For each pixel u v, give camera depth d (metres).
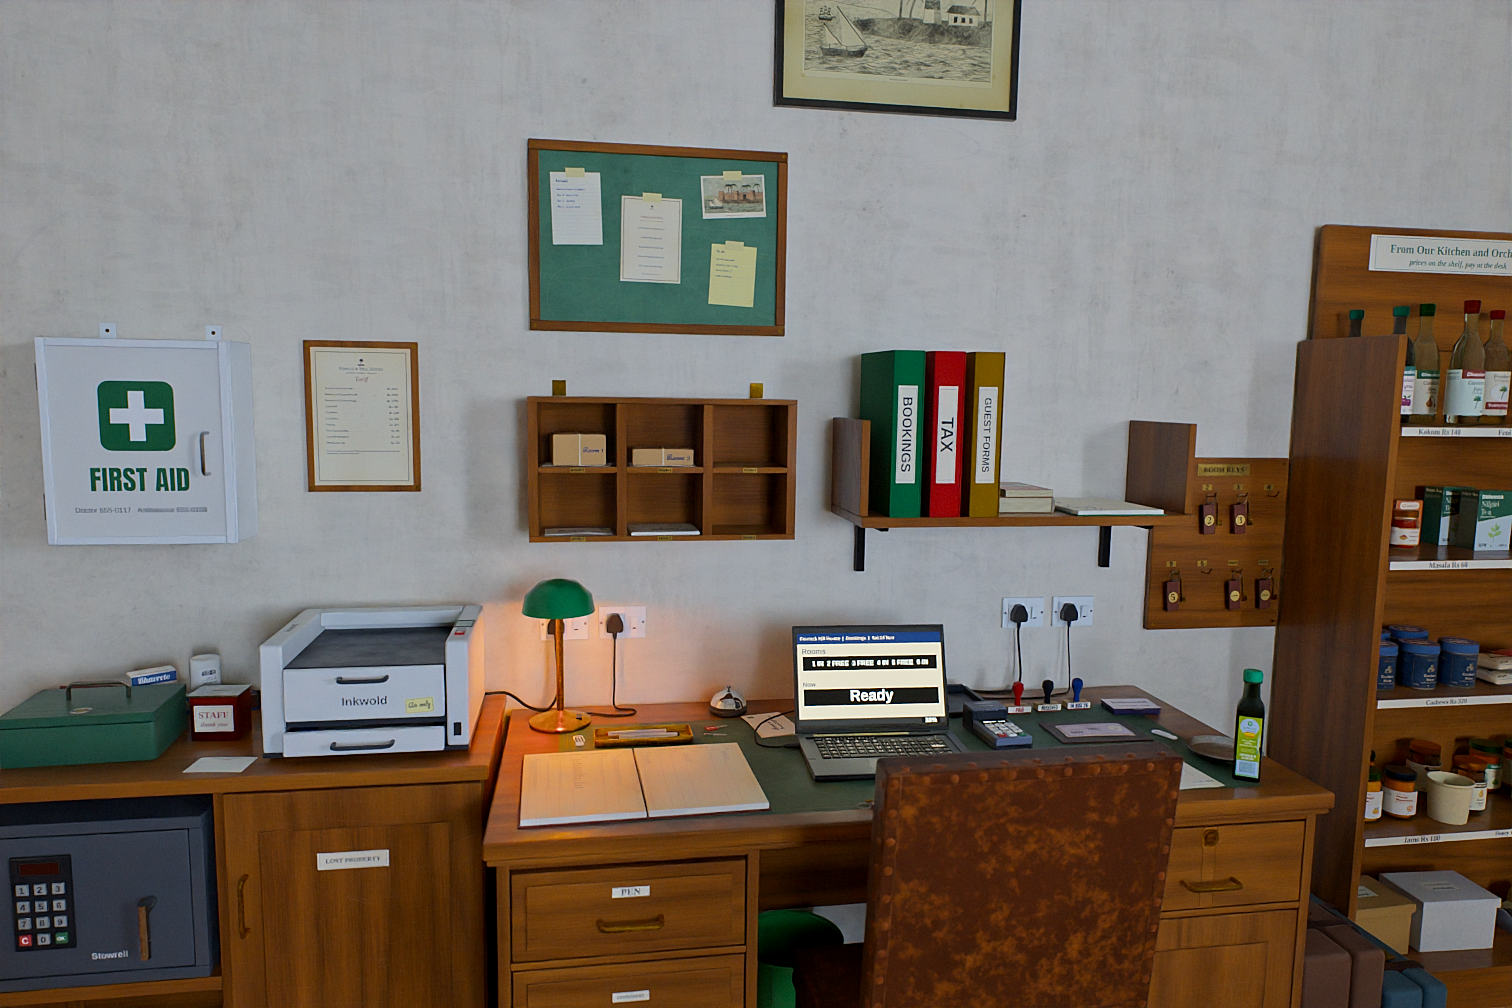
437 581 2.208
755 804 1.722
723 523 2.288
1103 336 2.402
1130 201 2.374
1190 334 2.439
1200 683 2.556
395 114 2.083
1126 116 2.348
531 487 2.051
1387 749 2.640
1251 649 2.569
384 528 2.176
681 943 1.679
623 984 1.666
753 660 2.350
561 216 2.146
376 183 2.092
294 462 2.129
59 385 1.910
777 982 2.126
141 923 1.713
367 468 2.142
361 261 2.105
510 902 1.642
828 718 2.087
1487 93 2.497
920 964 1.411
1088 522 2.159
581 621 2.261
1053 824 1.395
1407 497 2.562
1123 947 1.470
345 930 1.793
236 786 1.737
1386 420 2.212
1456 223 2.525
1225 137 2.395
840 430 2.245
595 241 2.163
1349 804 2.324
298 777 1.753
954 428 2.078
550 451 2.144
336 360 2.106
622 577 2.275
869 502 2.223
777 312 2.240
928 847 1.367
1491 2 2.470
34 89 1.968
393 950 1.811
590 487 2.228
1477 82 2.489
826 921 2.310
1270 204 2.434
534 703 2.275
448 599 2.216
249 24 2.018
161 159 2.020
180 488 1.967
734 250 2.215
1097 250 2.374
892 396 2.054
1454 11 2.456
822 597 2.360
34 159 1.982
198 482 1.972
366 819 1.780
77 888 1.732
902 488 2.074
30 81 1.965
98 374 1.919
